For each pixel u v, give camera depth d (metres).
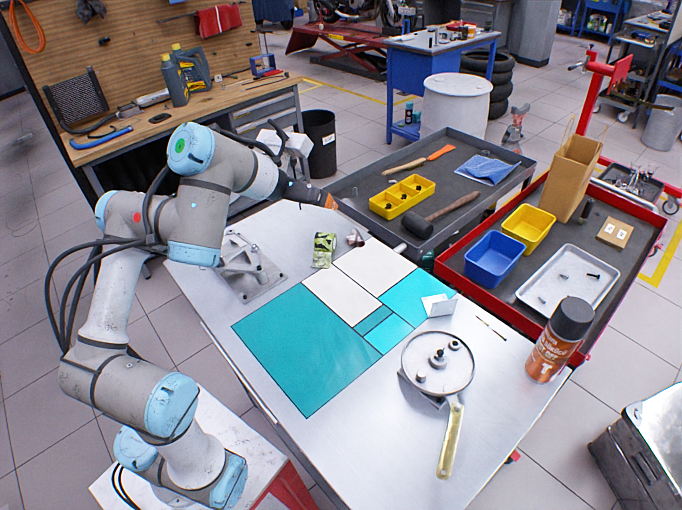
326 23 5.389
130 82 2.017
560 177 1.099
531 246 1.037
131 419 0.377
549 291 0.971
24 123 4.822
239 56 2.381
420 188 1.328
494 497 1.292
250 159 0.460
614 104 3.528
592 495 1.248
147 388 0.380
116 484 0.681
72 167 2.146
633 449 1.133
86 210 2.892
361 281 0.923
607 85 4.469
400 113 3.871
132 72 1.996
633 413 1.137
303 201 0.536
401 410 0.679
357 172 1.393
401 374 0.721
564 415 1.498
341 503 1.177
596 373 1.625
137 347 1.882
